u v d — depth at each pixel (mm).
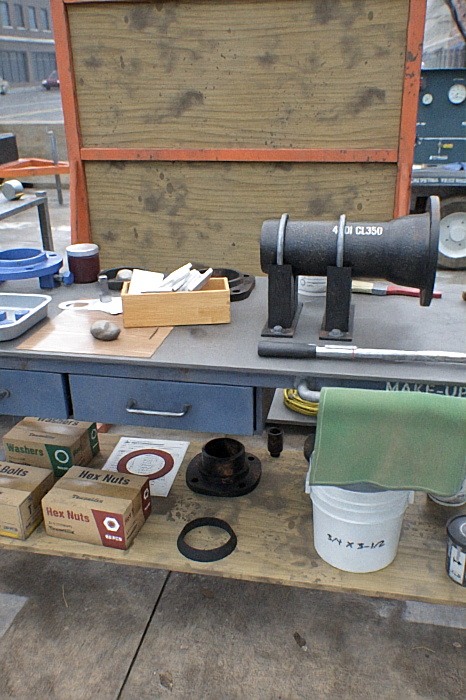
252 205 2311
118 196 2395
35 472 1713
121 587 1917
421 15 1962
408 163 2116
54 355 1345
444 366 1255
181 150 2263
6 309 1589
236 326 1470
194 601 1862
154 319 1465
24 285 1783
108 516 1560
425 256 1306
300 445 2619
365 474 1248
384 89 2080
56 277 1757
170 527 1667
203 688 1600
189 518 1699
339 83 2099
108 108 2275
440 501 1731
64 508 1591
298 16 2046
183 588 1909
